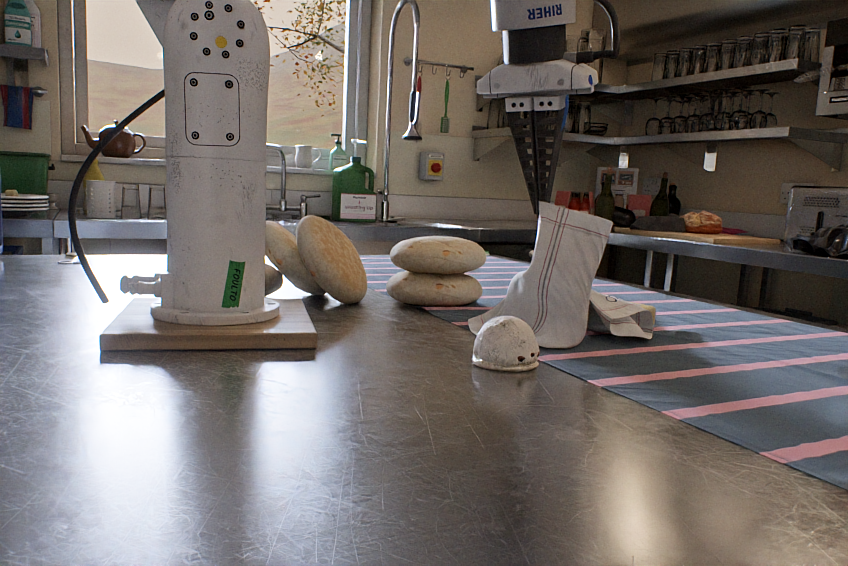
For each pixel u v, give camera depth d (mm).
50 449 377
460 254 856
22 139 2526
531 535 309
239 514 315
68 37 2654
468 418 461
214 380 518
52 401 454
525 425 453
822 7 2526
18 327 657
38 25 2441
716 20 2896
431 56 3192
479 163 3389
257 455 383
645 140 3110
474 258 867
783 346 741
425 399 498
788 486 377
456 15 3216
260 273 678
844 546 313
